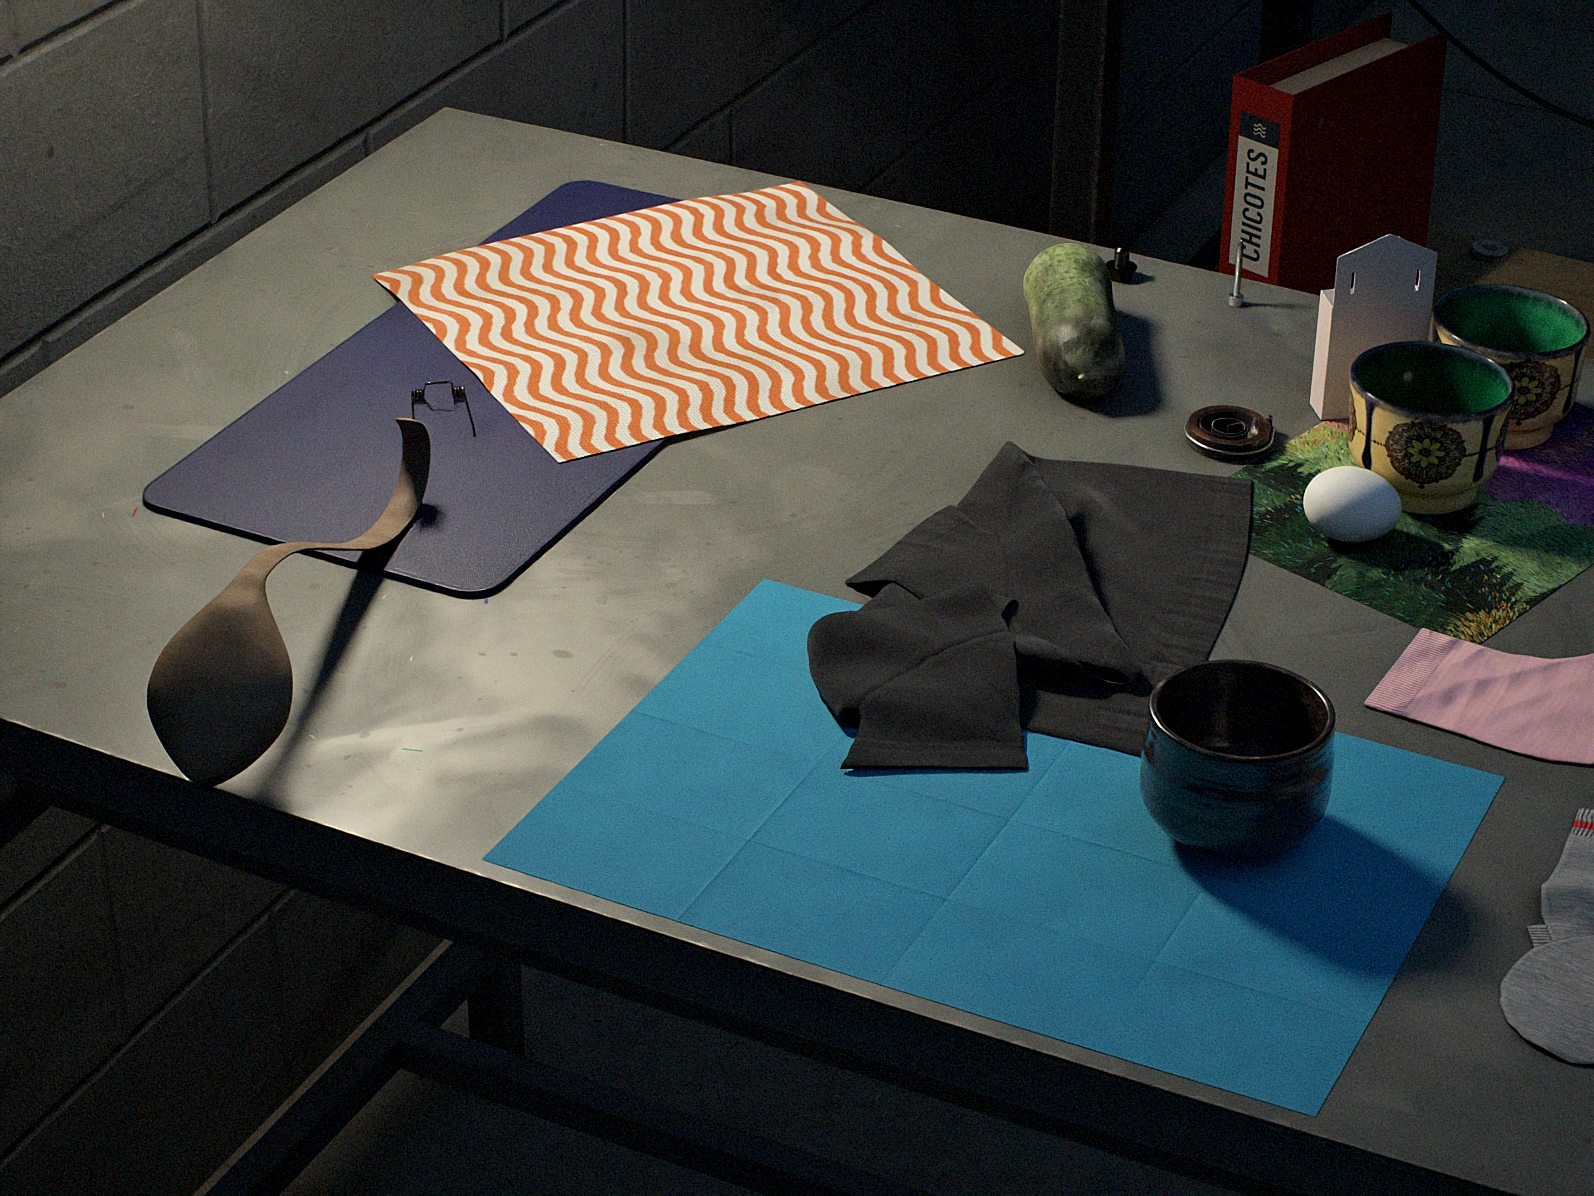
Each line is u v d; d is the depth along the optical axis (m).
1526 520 1.871
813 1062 2.780
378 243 2.161
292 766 1.633
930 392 1.991
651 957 1.532
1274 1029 1.467
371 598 1.773
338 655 1.723
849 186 3.328
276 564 1.646
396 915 1.894
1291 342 2.061
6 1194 2.359
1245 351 2.049
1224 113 4.434
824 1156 2.676
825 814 1.607
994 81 3.624
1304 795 1.545
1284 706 1.601
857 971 1.499
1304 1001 1.485
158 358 2.014
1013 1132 2.706
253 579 1.630
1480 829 1.605
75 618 1.749
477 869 1.562
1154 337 2.062
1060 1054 1.450
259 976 2.630
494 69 2.617
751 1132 2.700
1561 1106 1.421
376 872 1.589
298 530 1.827
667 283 2.103
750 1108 2.726
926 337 2.052
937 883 1.559
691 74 2.940
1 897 2.268
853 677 1.687
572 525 1.844
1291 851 1.586
